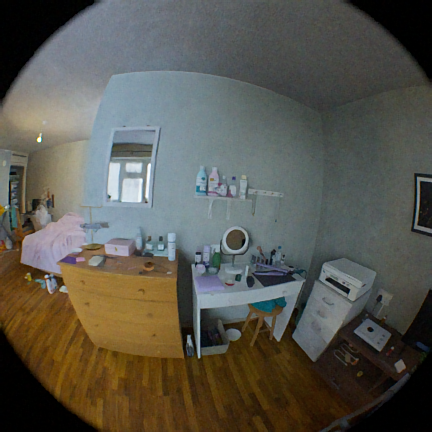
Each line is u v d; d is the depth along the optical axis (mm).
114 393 321
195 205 1133
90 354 559
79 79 574
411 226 477
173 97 952
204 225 1172
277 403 429
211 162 1113
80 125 1504
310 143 1308
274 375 711
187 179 1090
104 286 645
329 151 1285
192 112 1013
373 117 683
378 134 690
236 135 1125
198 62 810
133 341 730
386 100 474
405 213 542
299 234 1417
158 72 865
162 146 1006
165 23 349
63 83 480
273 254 1273
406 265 481
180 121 1005
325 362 593
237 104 1082
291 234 1390
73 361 373
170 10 240
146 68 794
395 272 568
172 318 771
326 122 1250
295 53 571
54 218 2175
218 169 1134
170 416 297
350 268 834
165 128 988
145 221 1058
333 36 264
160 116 960
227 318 1371
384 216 736
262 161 1209
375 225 818
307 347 854
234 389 607
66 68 328
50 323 549
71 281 579
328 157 1309
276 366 803
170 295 747
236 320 1388
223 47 638
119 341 703
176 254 1031
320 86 846
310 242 1478
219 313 1336
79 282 572
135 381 519
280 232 1352
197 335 866
